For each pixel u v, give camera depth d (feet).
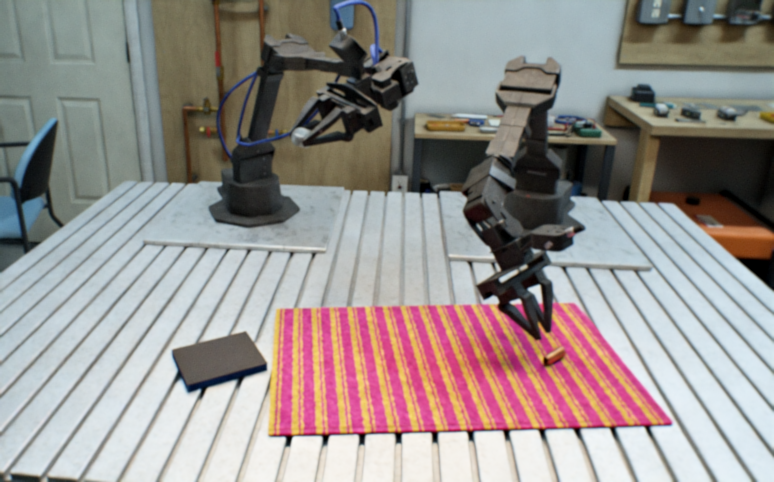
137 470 2.427
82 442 2.569
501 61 8.909
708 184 9.131
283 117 9.541
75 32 9.563
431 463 2.467
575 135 8.026
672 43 8.481
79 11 9.443
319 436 2.607
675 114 7.708
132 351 3.217
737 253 7.644
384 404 2.780
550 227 2.959
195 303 3.720
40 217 10.767
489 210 3.107
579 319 3.465
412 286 3.848
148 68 9.609
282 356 3.122
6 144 9.208
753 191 9.083
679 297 3.777
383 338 3.278
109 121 9.992
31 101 10.052
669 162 9.094
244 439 2.589
